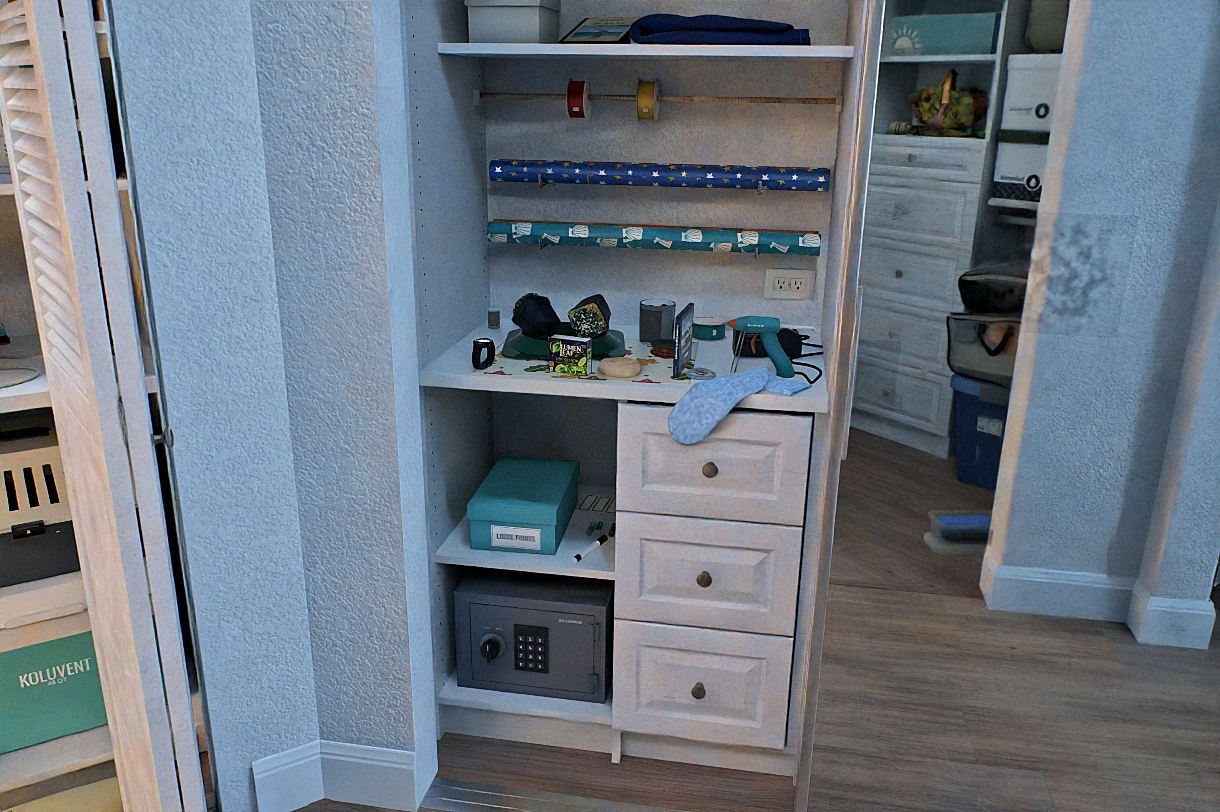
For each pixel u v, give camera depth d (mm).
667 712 2089
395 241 1697
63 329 1458
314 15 1556
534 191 2288
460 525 2253
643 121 2195
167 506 2337
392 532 1831
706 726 2077
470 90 2135
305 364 1753
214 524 1774
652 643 2037
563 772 2139
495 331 2268
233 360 1711
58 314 1440
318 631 1933
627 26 1985
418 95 1835
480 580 2210
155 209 1578
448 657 2257
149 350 2063
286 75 1595
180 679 1465
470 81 2130
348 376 1746
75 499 1664
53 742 2059
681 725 2087
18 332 2166
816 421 1847
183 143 1574
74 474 1643
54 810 1904
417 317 1923
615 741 2154
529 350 2067
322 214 1659
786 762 2128
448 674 2266
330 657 1948
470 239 2206
